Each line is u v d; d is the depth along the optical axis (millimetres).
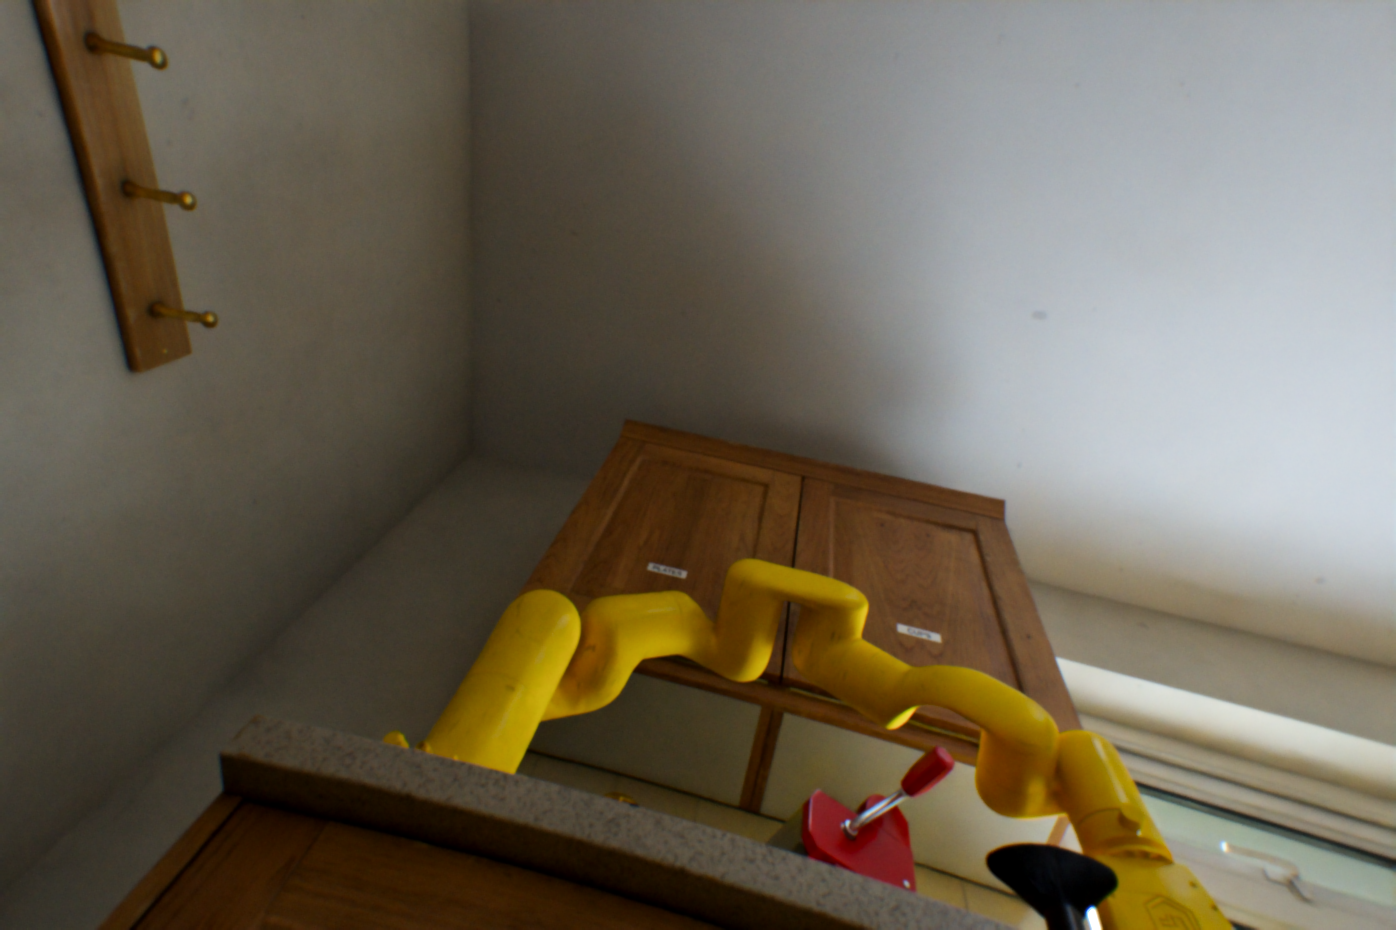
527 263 2080
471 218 2050
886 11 1693
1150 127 1700
